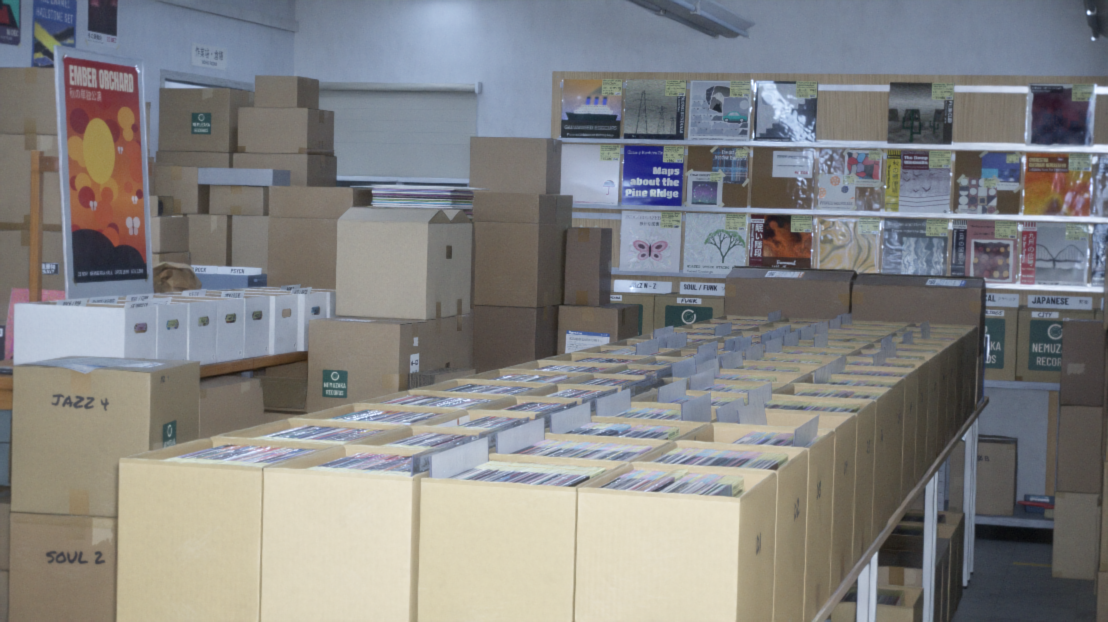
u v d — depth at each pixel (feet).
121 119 22.792
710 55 34.270
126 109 22.914
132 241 22.951
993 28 33.027
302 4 36.171
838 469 13.398
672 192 34.347
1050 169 32.747
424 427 12.702
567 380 16.412
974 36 33.111
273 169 28.095
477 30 35.333
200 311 21.113
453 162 35.477
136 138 23.124
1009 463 31.609
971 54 33.135
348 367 23.079
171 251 25.275
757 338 22.431
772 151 33.947
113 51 29.810
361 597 10.463
